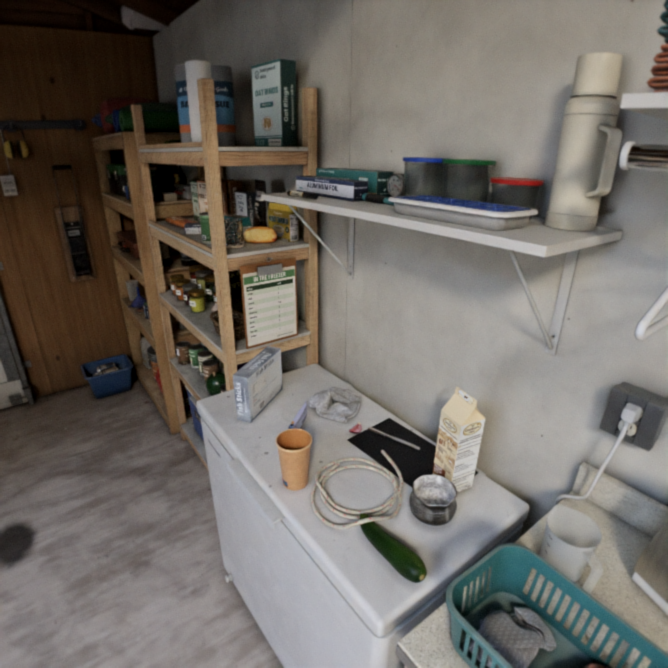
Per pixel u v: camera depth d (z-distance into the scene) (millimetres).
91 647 1450
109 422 2732
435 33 1031
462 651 635
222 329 1525
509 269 1030
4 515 1990
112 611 1581
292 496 1040
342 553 890
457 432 971
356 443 1226
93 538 1896
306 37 1434
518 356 1066
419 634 684
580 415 965
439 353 1286
